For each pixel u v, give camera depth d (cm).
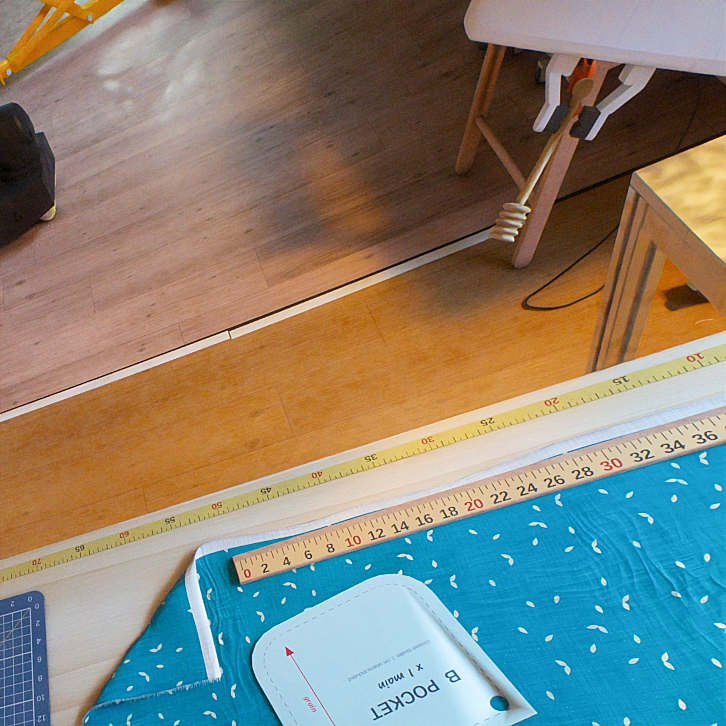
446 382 182.9
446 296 196.9
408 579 64.1
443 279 200.3
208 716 64.0
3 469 222.1
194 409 207.5
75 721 68.2
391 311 200.8
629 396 66.4
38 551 80.6
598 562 59.9
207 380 211.6
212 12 317.7
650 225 94.2
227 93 283.9
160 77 307.5
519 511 64.2
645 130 202.4
